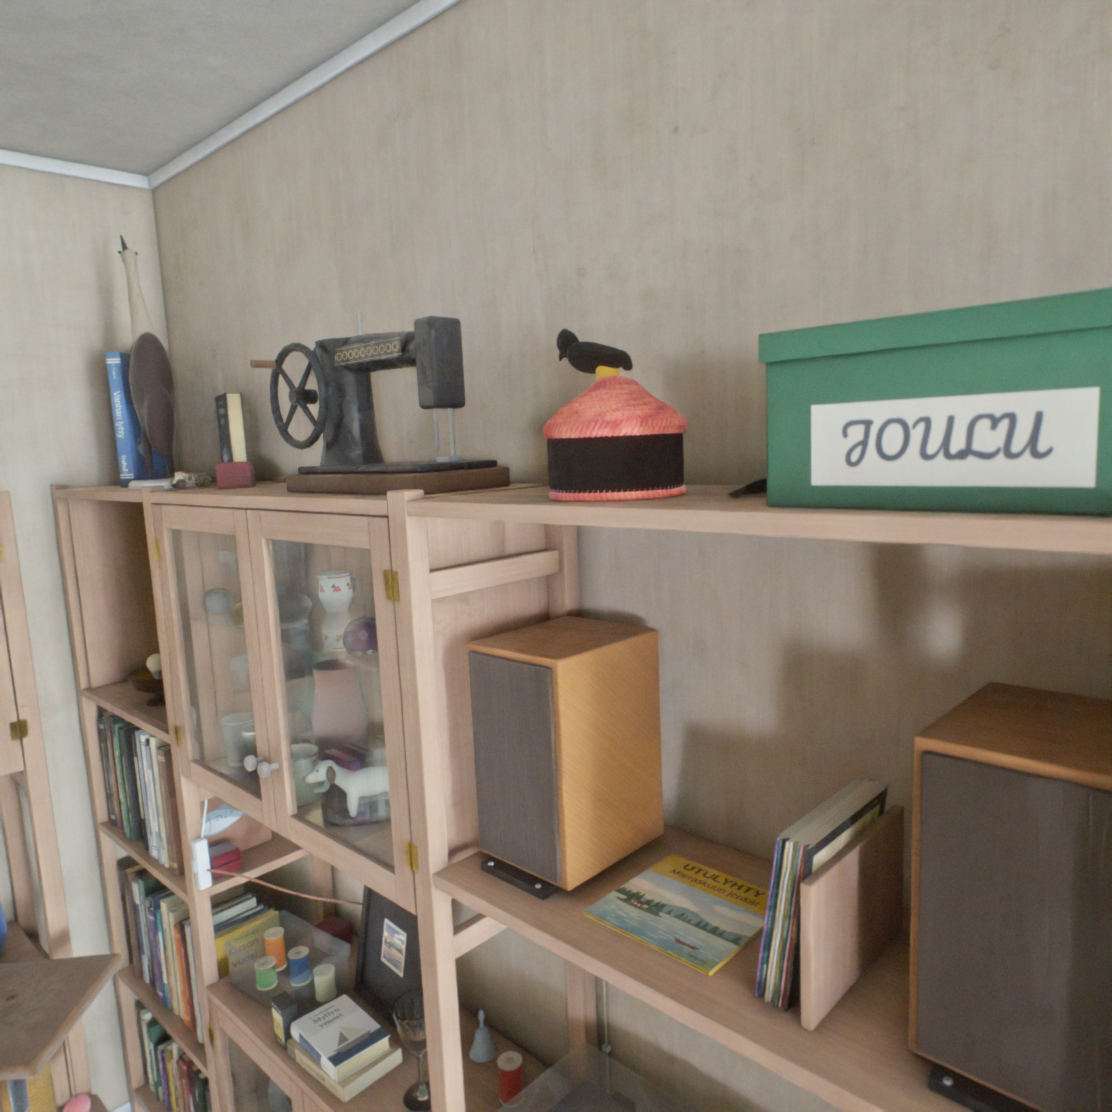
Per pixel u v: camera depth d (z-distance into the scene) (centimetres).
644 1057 136.5
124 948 224.2
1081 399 57.7
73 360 210.5
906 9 88.4
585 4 116.8
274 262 183.1
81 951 221.2
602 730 107.6
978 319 61.2
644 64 111.5
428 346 119.1
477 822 124.3
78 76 160.5
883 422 67.4
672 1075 132.6
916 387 65.3
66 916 187.5
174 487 178.3
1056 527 56.1
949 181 87.8
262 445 197.8
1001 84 83.3
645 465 89.9
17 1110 159.0
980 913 69.0
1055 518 57.7
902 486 67.0
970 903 69.4
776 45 98.7
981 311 61.0
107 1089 228.4
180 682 166.2
